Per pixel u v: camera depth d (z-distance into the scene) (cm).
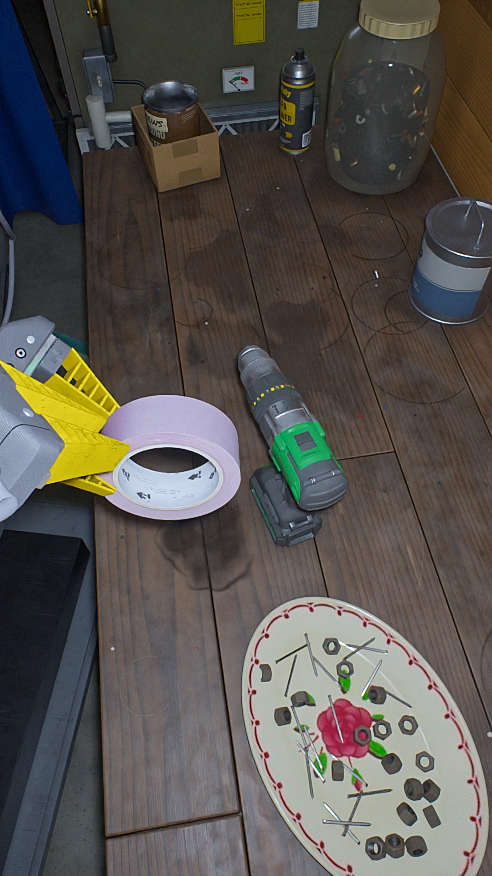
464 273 91.4
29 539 157.7
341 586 77.4
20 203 254.1
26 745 134.3
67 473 34.7
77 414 38.9
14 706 136.2
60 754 140.9
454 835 61.6
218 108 159.2
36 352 43.4
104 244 113.2
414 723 66.6
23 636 144.4
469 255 88.5
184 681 71.7
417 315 101.9
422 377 94.9
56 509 173.4
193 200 119.5
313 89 117.2
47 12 135.8
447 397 92.7
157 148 113.2
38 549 156.1
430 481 85.1
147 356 98.5
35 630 145.1
